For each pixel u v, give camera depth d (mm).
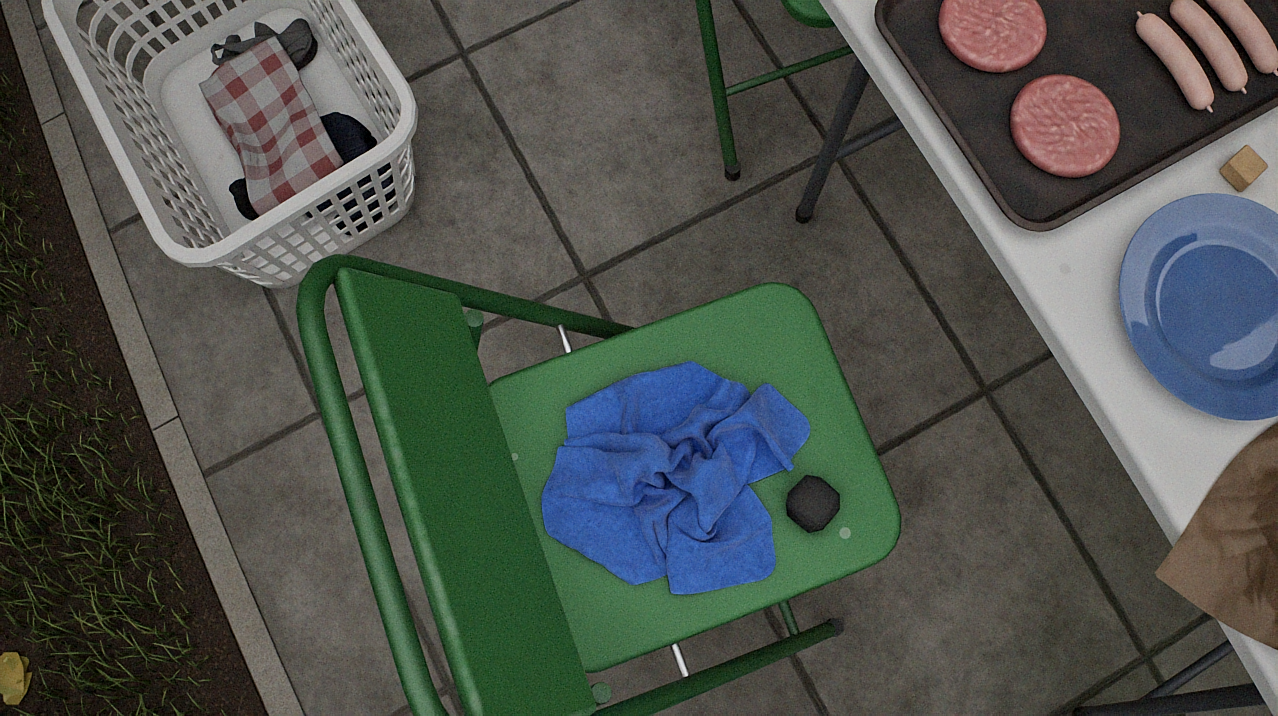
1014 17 941
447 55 1777
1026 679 1494
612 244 1681
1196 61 921
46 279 1672
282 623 1527
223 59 1746
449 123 1742
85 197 1710
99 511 1568
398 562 1550
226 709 1488
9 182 1721
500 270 1671
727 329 1168
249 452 1596
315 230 1687
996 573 1536
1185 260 889
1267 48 924
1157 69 944
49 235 1693
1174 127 928
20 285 1670
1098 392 868
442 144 1732
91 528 1561
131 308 1655
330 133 1662
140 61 1785
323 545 1557
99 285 1667
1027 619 1517
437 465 861
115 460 1589
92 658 1485
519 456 1132
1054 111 915
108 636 1517
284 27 1791
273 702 1490
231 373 1630
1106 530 1550
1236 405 843
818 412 1142
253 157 1644
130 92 1626
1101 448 1584
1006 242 903
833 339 1635
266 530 1564
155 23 1806
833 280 1661
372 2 1808
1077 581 1530
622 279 1665
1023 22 940
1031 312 905
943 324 1639
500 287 1663
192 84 1764
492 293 1073
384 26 1795
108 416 1608
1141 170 912
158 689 1496
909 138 1726
